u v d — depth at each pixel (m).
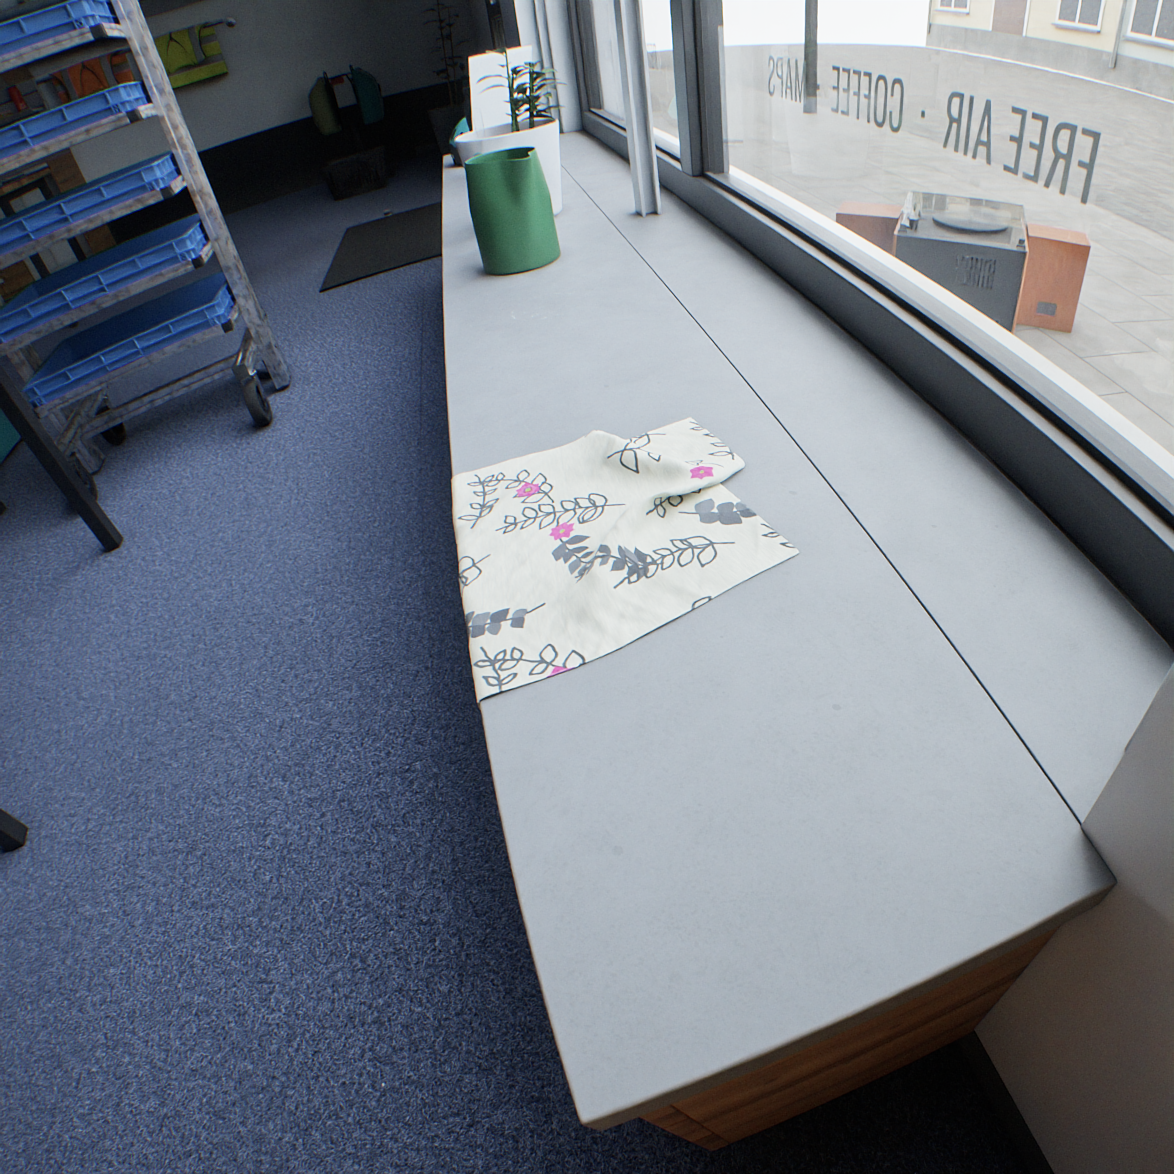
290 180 3.757
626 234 1.003
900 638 0.471
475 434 0.620
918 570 0.511
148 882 0.799
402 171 3.732
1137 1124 0.429
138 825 0.850
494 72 1.110
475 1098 0.692
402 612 1.125
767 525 0.534
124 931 0.751
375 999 0.746
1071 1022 0.480
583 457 0.578
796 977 0.338
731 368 0.694
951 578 0.508
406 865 0.853
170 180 1.094
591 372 0.692
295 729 0.972
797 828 0.386
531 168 0.789
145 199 1.036
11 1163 0.542
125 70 2.522
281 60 3.125
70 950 0.721
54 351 1.258
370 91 3.235
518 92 0.928
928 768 0.412
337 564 1.202
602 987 0.330
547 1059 0.726
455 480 0.570
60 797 0.865
